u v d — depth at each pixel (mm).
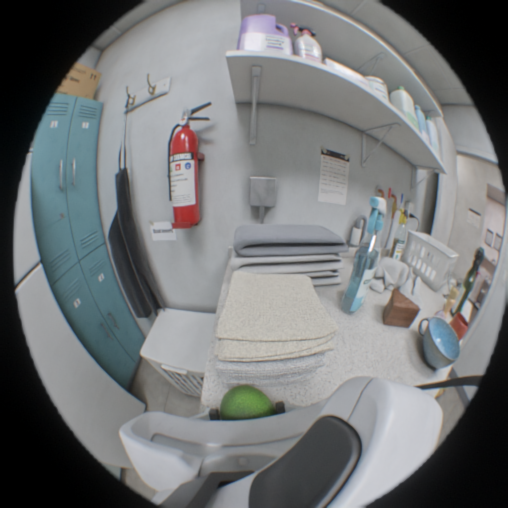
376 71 245
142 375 662
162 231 593
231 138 484
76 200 280
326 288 405
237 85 304
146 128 400
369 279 268
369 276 262
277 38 155
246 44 165
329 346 144
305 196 592
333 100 322
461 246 656
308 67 197
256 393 126
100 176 418
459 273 680
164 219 575
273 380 171
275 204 597
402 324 228
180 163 396
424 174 537
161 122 407
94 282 445
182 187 428
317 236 372
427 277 356
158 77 293
